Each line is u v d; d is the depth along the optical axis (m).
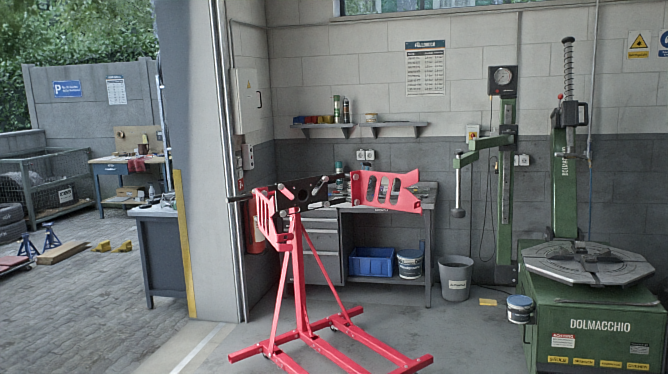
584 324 2.570
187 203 3.694
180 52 3.450
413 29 4.005
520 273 3.397
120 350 3.493
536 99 3.896
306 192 3.145
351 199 3.211
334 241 3.995
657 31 3.605
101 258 5.442
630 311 2.505
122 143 7.379
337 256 4.017
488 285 4.322
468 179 4.154
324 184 3.198
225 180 3.582
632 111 3.754
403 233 4.390
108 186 7.696
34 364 3.363
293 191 3.067
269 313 3.959
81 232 6.484
